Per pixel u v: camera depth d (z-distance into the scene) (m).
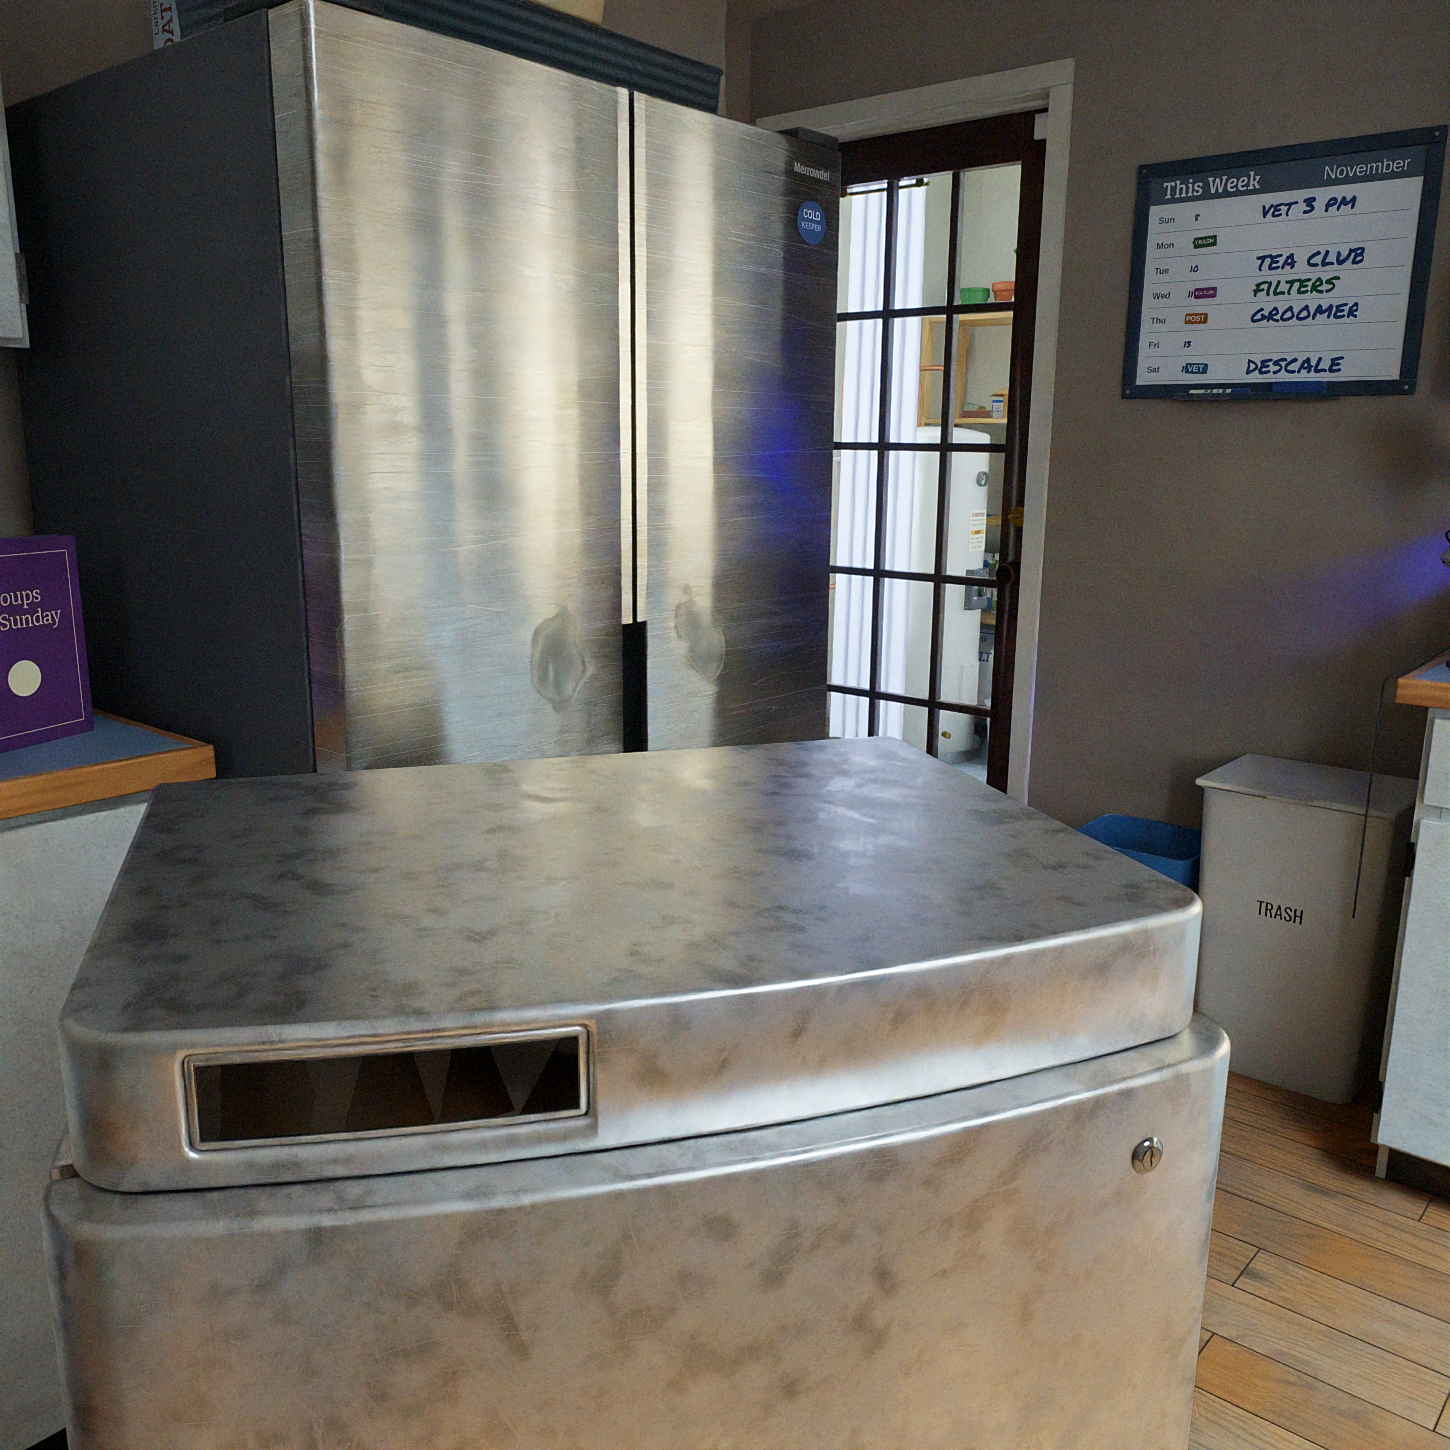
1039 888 0.895
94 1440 0.685
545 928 0.813
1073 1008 0.823
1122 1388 0.877
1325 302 2.599
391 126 1.351
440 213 1.410
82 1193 0.686
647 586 1.754
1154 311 2.825
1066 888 0.896
